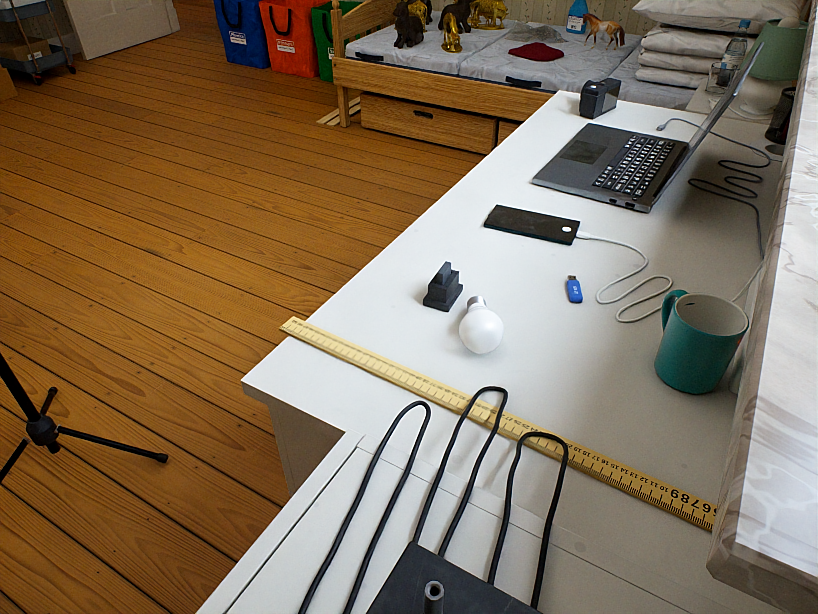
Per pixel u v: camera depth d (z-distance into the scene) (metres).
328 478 0.509
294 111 3.435
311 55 3.824
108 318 1.959
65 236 2.374
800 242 0.426
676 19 2.284
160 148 3.045
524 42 2.920
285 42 3.837
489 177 1.124
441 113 2.890
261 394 0.702
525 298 0.828
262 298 2.037
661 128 1.285
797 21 1.701
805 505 0.259
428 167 2.825
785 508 0.258
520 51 2.723
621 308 0.803
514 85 2.604
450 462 0.612
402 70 2.813
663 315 0.732
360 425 0.652
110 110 3.490
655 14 2.307
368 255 2.235
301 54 3.835
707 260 0.895
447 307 0.799
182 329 1.910
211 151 3.007
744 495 0.264
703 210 1.014
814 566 0.238
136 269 2.183
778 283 0.387
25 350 1.841
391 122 3.076
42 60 3.831
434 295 0.803
